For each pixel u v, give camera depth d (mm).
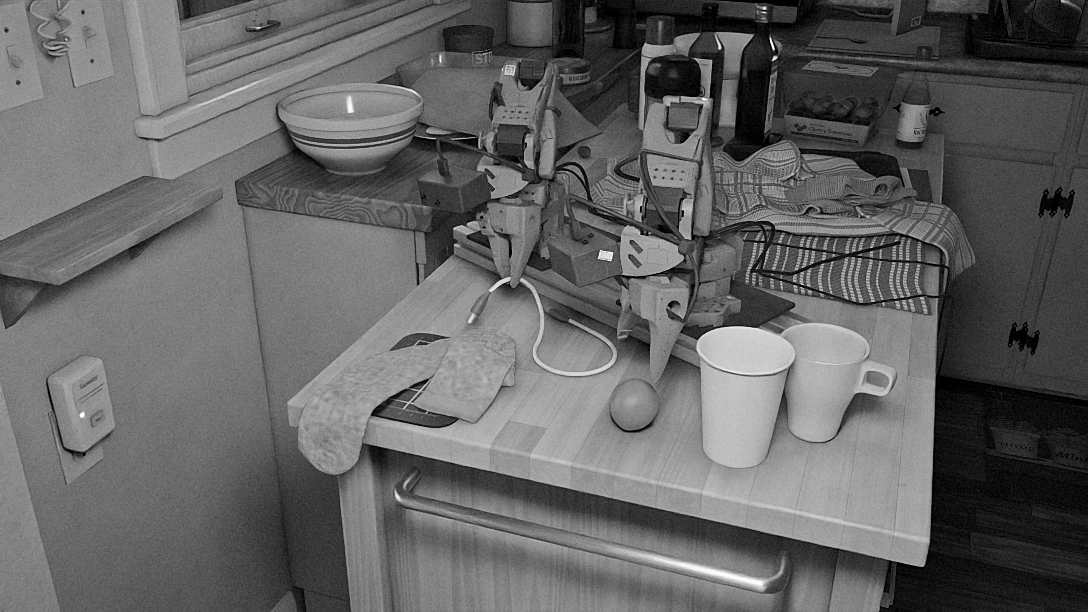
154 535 1555
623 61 2364
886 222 1461
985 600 2089
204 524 1674
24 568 1293
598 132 1932
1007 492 2403
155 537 1558
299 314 1683
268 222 1625
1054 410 2730
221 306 1625
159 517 1560
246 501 1781
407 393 1076
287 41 1696
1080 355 2677
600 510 1074
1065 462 2514
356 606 1238
